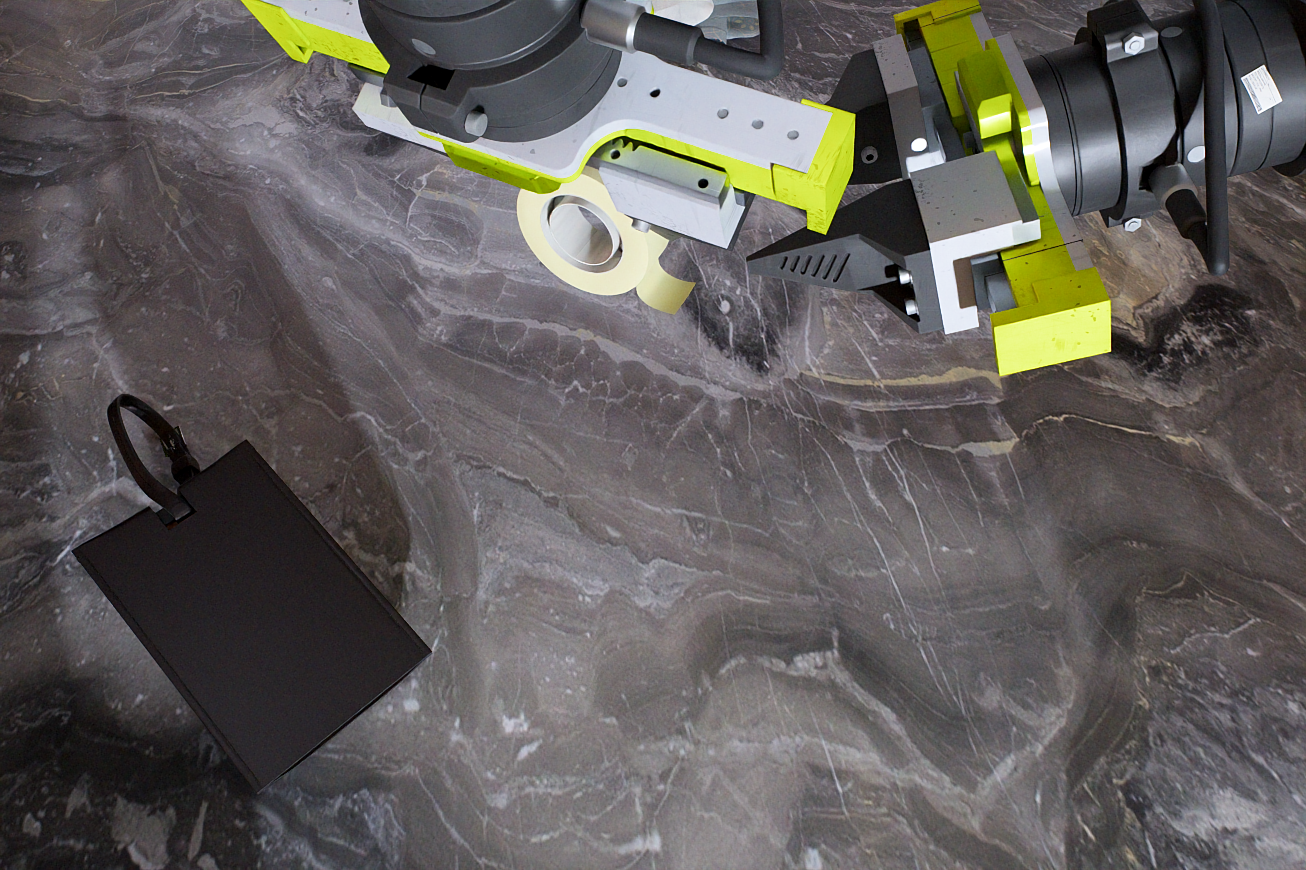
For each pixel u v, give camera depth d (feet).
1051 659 1.232
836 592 1.285
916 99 1.232
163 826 1.073
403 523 1.335
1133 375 1.552
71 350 1.523
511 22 0.771
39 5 2.189
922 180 1.106
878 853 1.076
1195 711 1.193
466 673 1.198
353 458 1.404
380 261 1.675
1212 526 1.370
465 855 1.063
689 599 1.272
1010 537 1.348
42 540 1.302
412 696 1.177
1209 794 1.128
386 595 1.264
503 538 1.324
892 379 1.532
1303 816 1.115
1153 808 1.116
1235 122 1.064
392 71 0.831
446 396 1.484
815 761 1.140
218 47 2.098
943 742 1.159
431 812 1.091
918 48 1.323
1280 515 1.385
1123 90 1.062
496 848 1.069
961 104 1.226
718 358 1.551
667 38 0.791
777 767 1.134
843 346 1.576
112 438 1.414
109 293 1.606
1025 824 1.101
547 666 1.207
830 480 1.402
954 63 1.283
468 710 1.168
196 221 1.729
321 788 1.104
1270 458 1.451
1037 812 1.110
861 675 1.211
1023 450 1.448
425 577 1.282
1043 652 1.238
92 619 1.230
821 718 1.174
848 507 1.373
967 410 1.495
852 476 1.408
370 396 1.479
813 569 1.307
